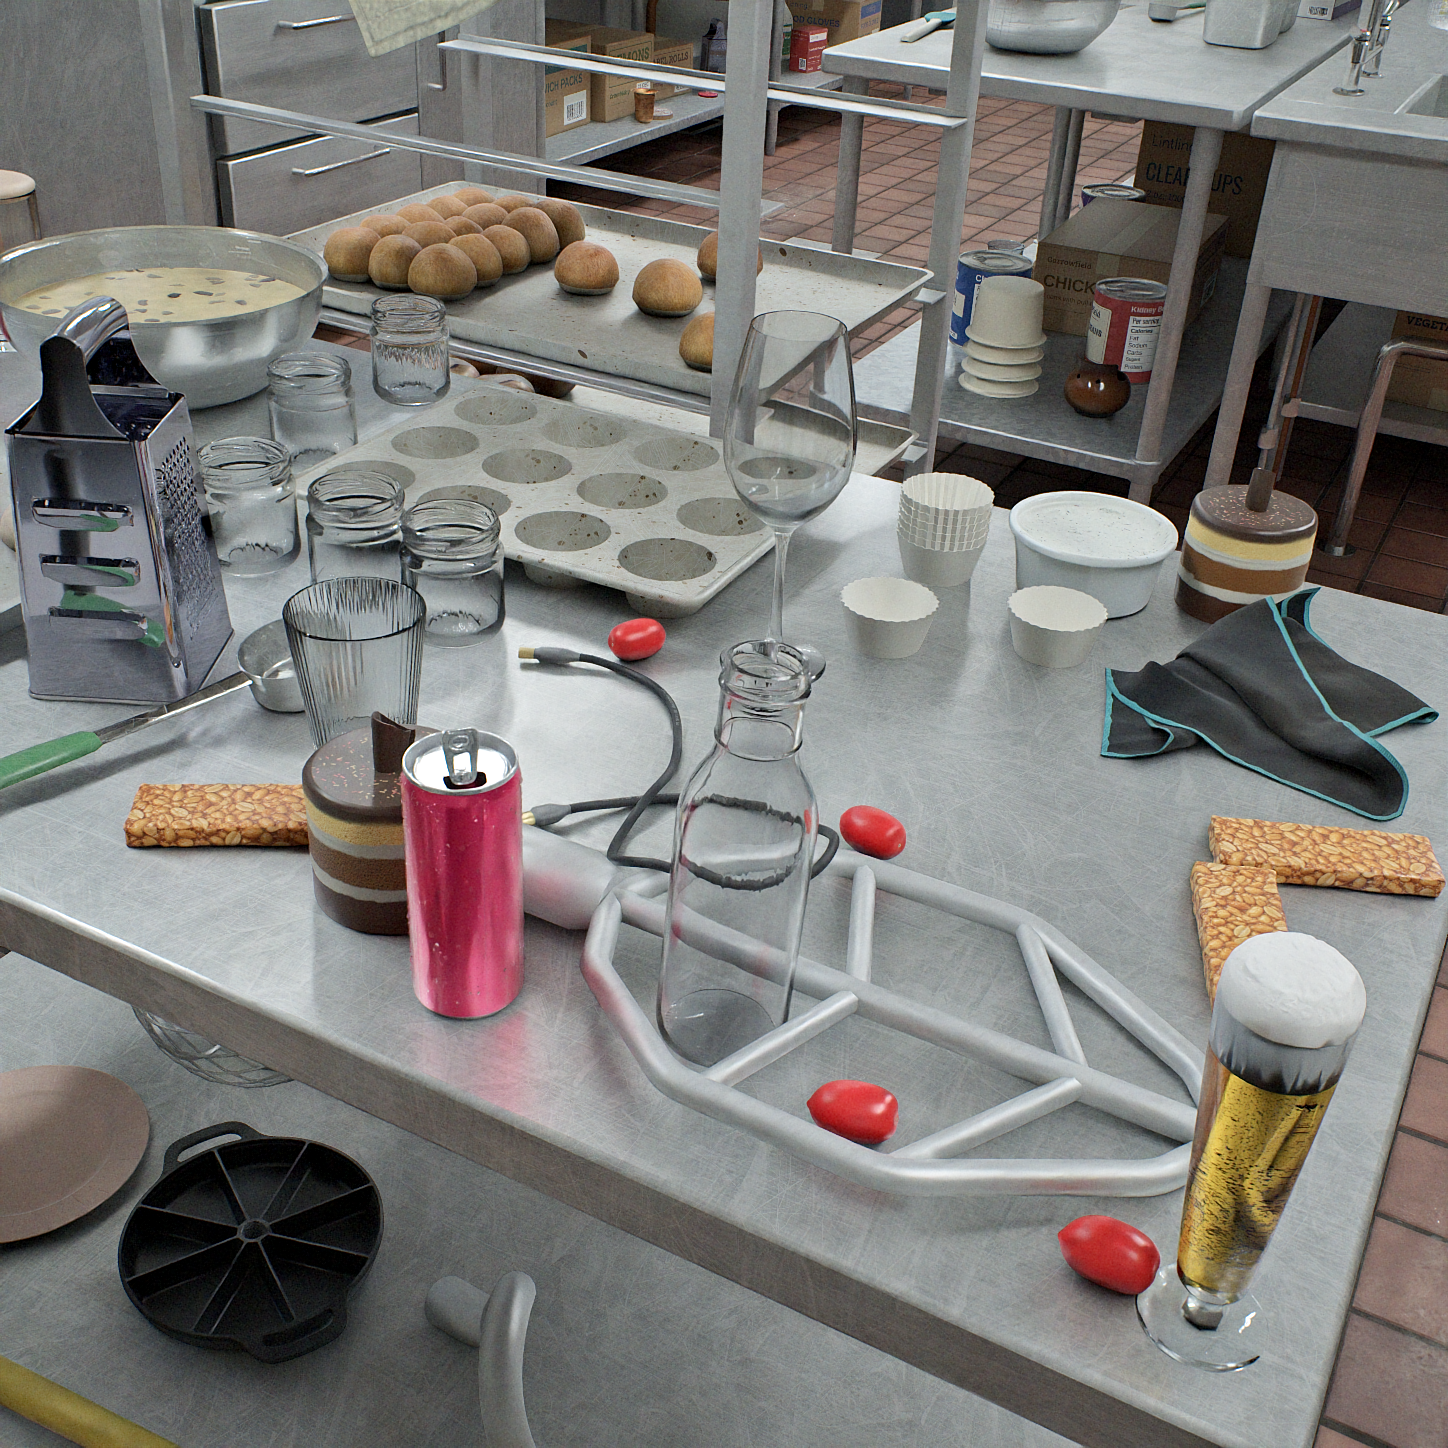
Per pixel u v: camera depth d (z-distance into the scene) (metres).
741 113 1.399
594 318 1.791
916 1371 1.428
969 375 3.442
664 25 6.677
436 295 1.797
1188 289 2.973
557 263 1.852
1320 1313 0.676
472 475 1.267
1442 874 0.915
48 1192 1.551
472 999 0.788
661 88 5.713
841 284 1.937
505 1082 0.764
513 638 1.121
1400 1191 1.959
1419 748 1.054
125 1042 1.724
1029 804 0.979
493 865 0.754
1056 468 3.785
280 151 3.868
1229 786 1.006
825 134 6.588
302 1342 1.390
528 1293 1.337
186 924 0.850
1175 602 1.213
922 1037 0.787
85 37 3.304
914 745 1.029
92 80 3.345
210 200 3.708
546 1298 1.474
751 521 1.251
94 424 0.948
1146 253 3.667
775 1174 0.724
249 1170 1.578
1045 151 6.504
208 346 1.353
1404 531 3.572
